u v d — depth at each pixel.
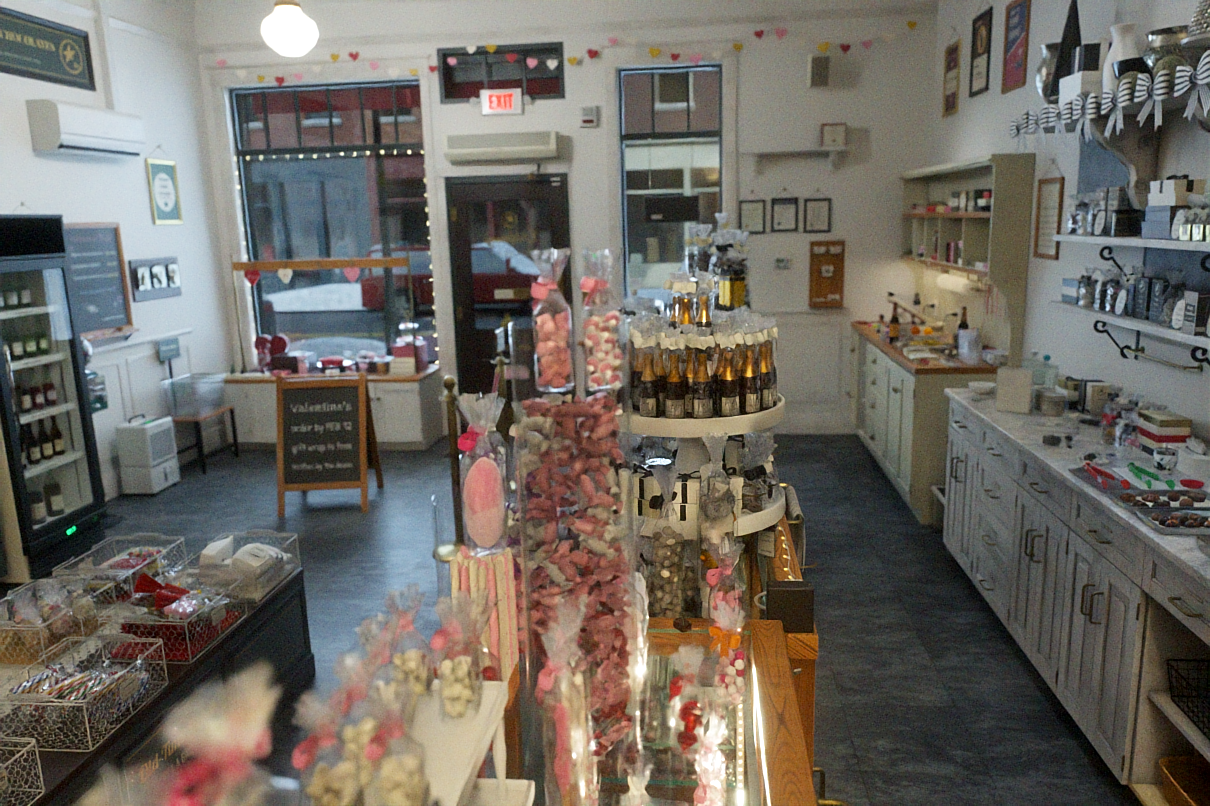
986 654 3.592
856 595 4.180
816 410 7.228
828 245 6.939
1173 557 2.270
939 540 4.841
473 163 7.125
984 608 4.004
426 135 7.104
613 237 7.107
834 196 6.873
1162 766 2.511
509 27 6.861
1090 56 3.503
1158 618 2.502
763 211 6.943
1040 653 3.273
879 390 5.922
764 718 1.340
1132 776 2.605
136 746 2.474
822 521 5.194
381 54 7.029
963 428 4.203
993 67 5.290
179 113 6.919
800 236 6.962
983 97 5.482
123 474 6.073
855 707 3.238
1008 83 5.016
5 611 2.970
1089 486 2.822
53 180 5.572
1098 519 2.781
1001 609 3.681
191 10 7.062
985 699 3.264
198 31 7.150
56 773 2.218
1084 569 2.878
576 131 6.986
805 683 1.699
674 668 1.980
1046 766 2.863
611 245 7.122
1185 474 2.916
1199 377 3.113
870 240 6.911
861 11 6.556
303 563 4.791
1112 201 3.613
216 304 7.423
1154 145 3.367
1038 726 3.085
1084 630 2.890
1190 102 2.599
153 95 6.593
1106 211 3.438
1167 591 2.357
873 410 6.138
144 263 6.381
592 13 6.794
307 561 4.818
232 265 7.163
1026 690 3.316
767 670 1.480
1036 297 4.633
